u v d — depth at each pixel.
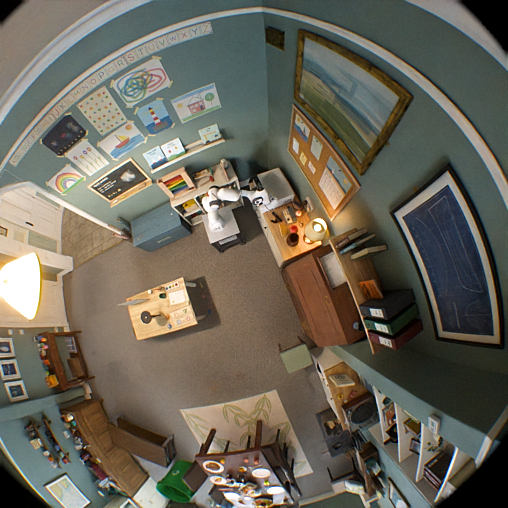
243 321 2.504
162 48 0.810
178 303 2.157
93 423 1.678
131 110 1.200
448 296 0.500
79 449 1.143
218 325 2.527
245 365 2.329
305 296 1.719
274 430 1.958
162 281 2.795
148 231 2.525
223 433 2.017
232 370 2.327
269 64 1.162
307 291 1.695
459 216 0.386
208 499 1.357
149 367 2.443
